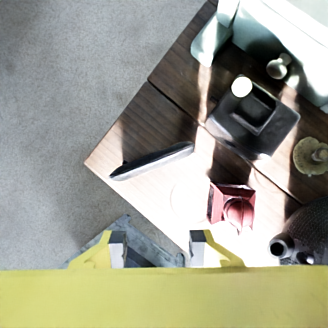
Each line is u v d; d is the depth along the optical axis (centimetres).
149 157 30.9
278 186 36.5
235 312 8.8
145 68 127.5
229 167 36.9
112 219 128.6
